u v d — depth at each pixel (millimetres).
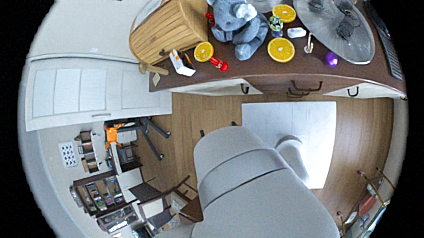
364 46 110
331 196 727
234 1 186
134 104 1268
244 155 74
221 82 562
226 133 116
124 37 645
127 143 2710
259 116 484
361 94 369
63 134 1157
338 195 669
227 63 397
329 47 208
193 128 1621
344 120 699
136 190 1745
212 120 1459
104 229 1254
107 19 372
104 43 608
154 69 451
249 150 77
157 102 1567
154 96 1516
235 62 383
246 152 76
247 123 514
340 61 198
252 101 1197
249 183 56
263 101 1139
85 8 171
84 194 1336
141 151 2561
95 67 785
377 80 103
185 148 1739
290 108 415
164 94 1658
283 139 401
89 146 1764
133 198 2353
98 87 864
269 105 459
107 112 970
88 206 1303
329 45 206
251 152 75
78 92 657
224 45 395
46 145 654
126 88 1157
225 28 261
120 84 1083
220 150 100
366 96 369
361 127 563
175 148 1857
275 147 429
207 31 414
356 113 603
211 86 654
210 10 403
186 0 289
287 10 227
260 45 331
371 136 460
